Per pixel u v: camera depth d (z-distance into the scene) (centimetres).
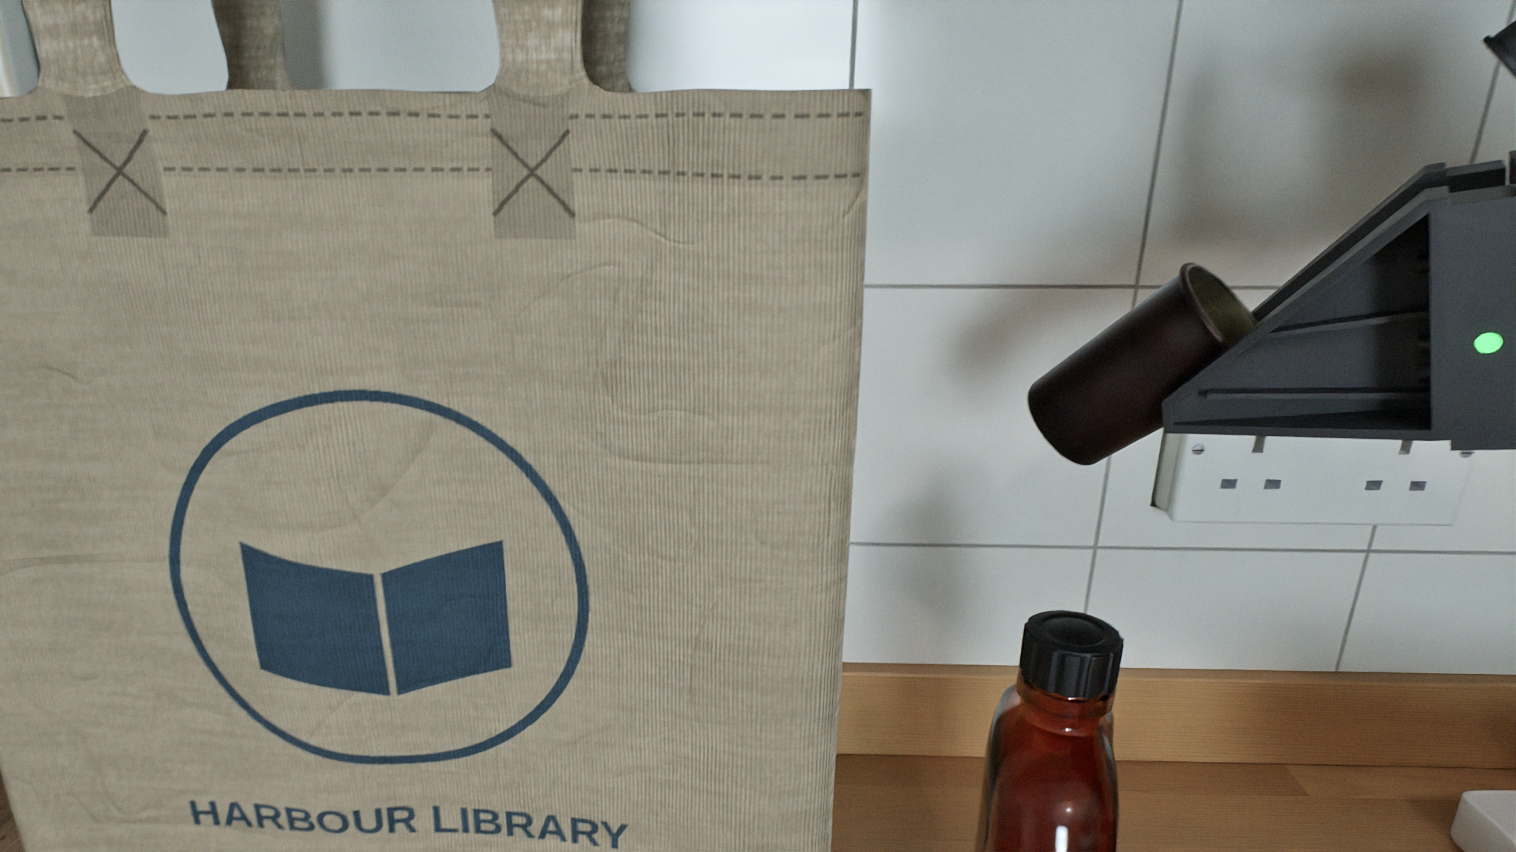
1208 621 57.7
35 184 33.7
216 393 35.3
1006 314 51.8
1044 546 56.4
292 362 34.6
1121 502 55.3
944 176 49.5
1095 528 55.9
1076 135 48.5
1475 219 24.6
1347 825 54.8
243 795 42.6
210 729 41.3
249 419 35.4
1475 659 57.8
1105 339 34.0
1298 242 49.9
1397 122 47.7
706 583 36.5
